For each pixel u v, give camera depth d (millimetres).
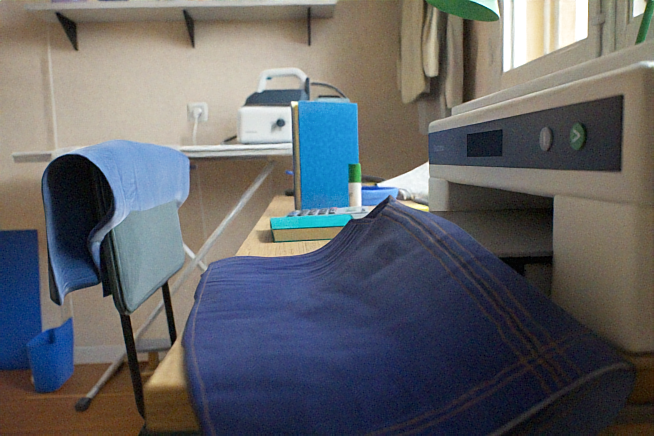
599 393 238
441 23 1726
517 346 239
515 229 433
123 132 2102
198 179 2099
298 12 1997
